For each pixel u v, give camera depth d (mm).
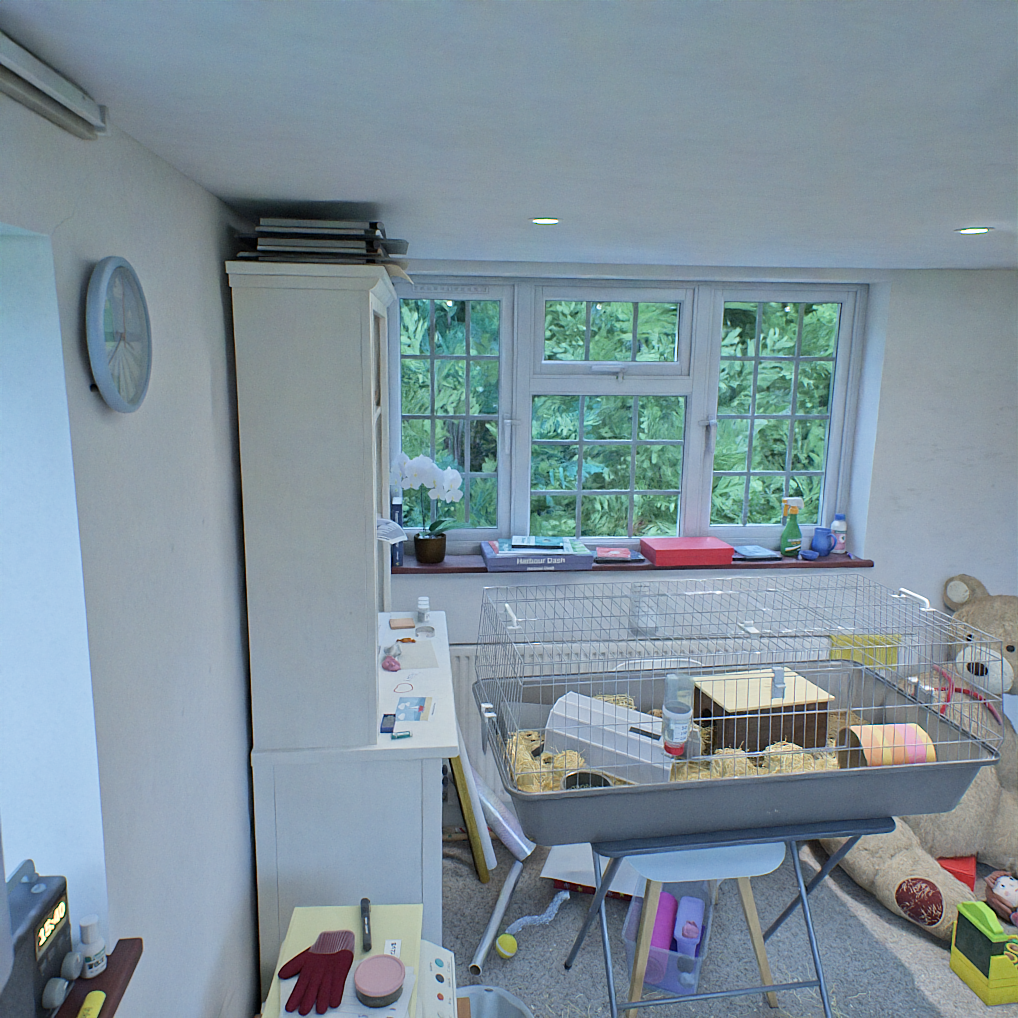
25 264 908
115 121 1089
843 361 3199
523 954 2549
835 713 2504
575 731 2178
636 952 2333
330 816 1921
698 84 888
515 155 1231
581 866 2881
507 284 3004
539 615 3094
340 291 1695
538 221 1874
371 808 1928
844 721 2450
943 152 1195
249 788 1927
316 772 1897
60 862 1043
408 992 1488
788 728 2230
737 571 3145
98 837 1042
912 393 3083
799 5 683
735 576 3148
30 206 861
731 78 867
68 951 999
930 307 3027
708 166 1292
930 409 3102
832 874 2960
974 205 1643
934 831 2845
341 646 1839
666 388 3133
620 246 2369
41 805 1027
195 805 1466
